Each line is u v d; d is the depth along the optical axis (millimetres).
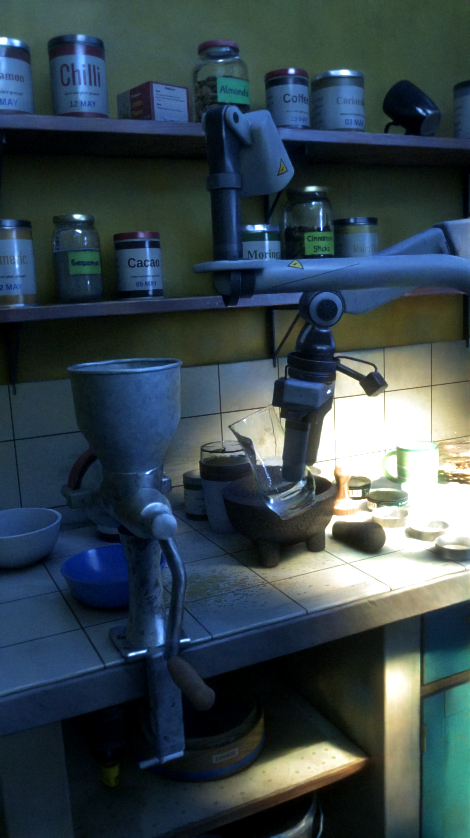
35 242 1389
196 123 1278
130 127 1228
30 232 1272
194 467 1590
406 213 1757
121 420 852
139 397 850
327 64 1608
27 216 1376
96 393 850
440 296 1838
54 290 1418
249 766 1270
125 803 1189
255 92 1542
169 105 1298
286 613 1025
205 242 1541
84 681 894
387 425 1806
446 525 1313
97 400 852
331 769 1249
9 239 1235
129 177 1451
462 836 1365
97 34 1384
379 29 1653
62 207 1402
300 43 1572
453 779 1330
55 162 1384
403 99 1482
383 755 1242
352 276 701
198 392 1570
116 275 1372
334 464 1752
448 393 1878
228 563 1225
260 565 1209
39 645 966
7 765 944
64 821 991
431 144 1504
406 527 1357
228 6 1489
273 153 682
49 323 1423
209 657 968
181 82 1469
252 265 661
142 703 1360
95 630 1002
